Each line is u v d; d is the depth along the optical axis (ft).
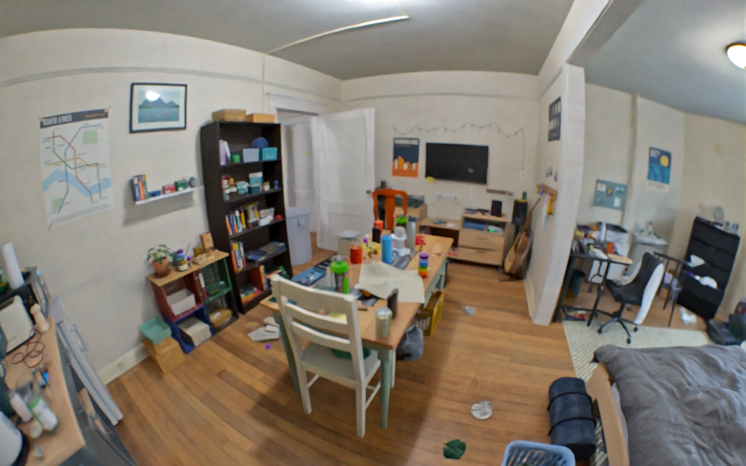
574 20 3.510
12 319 1.143
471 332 7.258
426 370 5.942
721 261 4.616
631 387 2.524
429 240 7.424
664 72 3.979
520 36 5.779
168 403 4.194
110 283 4.469
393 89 11.796
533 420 4.194
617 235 8.465
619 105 7.602
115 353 4.482
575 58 4.293
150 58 4.131
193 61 5.375
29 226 2.248
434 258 6.158
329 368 4.114
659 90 5.334
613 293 6.008
